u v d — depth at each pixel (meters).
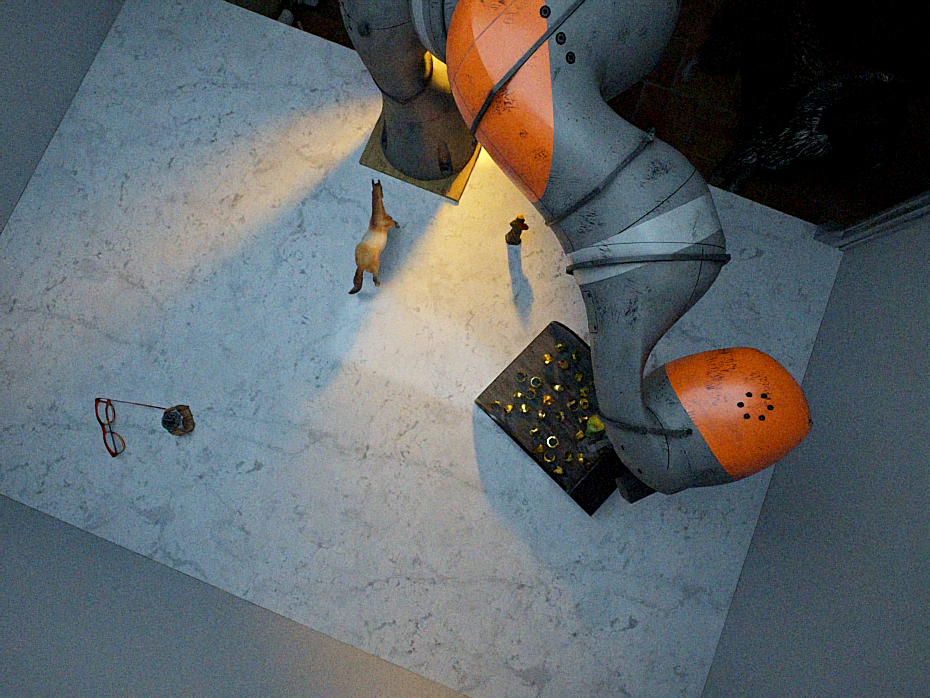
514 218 0.972
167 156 0.985
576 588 0.891
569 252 0.392
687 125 1.825
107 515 0.903
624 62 0.340
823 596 0.709
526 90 0.314
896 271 0.815
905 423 0.689
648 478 0.397
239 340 0.942
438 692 0.845
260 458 0.916
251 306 0.949
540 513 0.906
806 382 0.924
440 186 0.968
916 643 0.566
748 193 1.795
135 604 0.759
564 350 0.934
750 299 0.955
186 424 0.918
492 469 0.915
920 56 1.651
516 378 0.921
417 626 0.882
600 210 0.340
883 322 0.799
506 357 0.940
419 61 0.686
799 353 0.943
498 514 0.906
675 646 0.880
